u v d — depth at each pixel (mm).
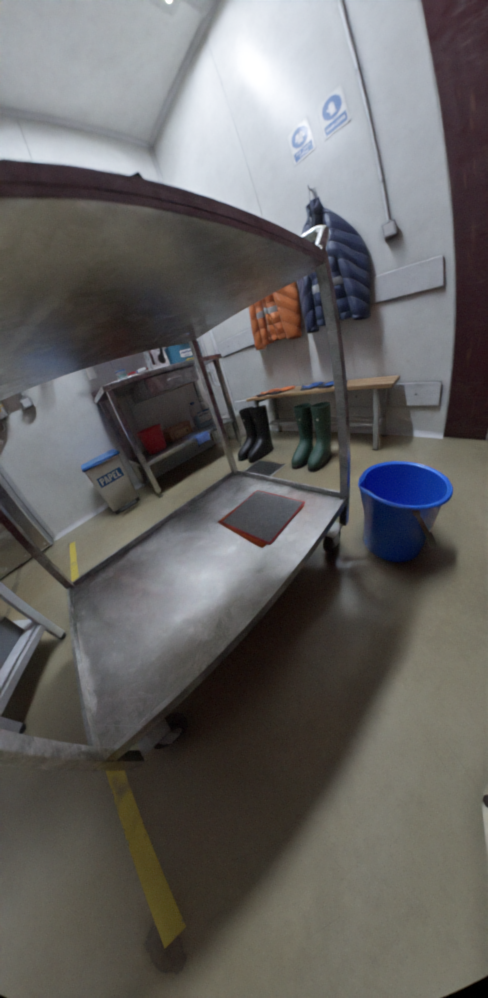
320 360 1465
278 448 1725
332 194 744
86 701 287
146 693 298
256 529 608
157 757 328
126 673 337
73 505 1587
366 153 526
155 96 669
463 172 373
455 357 836
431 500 547
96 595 550
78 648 396
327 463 1272
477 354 749
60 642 665
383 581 551
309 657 454
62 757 157
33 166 65
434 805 152
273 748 309
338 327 366
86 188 89
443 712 253
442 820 132
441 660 327
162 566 591
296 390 1492
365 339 1152
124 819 226
